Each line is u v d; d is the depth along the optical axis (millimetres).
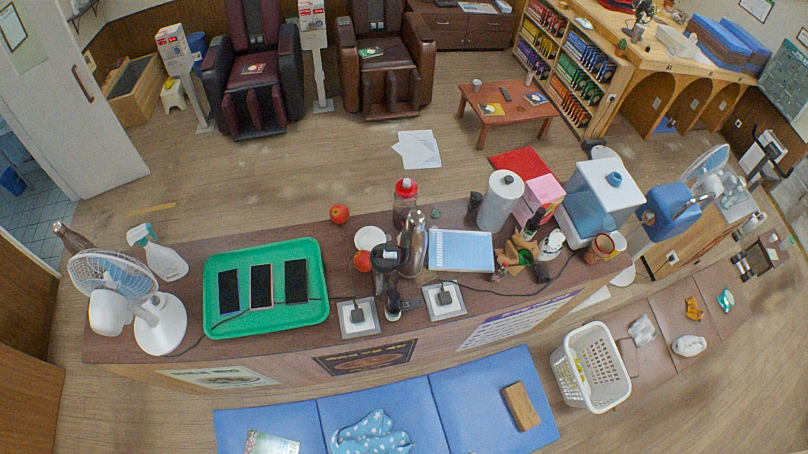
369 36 2974
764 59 2350
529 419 1453
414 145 2662
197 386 1200
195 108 2475
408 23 2694
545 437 1458
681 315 1878
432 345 1249
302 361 1030
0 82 1067
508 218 1190
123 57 2699
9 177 1980
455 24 3280
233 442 1336
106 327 569
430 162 2567
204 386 1211
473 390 1618
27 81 1214
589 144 2722
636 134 3049
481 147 2659
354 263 1005
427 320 958
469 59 3531
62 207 2048
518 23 3661
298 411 1487
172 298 897
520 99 2625
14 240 1260
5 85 1107
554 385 1654
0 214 1885
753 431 1298
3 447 615
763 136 2621
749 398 1461
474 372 1676
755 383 1522
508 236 1146
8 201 1988
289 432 1416
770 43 2298
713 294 1973
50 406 1098
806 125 2082
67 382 1292
